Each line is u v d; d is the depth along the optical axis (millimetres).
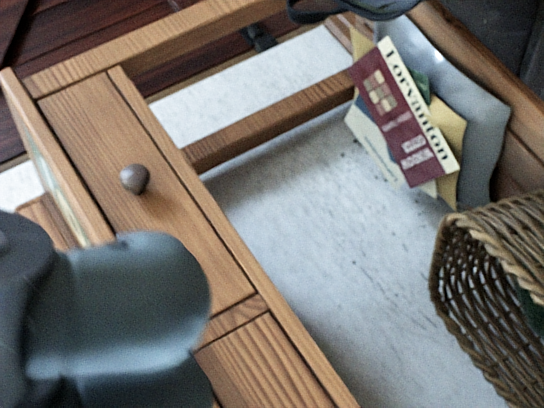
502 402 1285
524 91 1159
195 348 962
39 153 1134
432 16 1257
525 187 1246
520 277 1037
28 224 100
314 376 940
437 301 1277
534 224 1088
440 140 1255
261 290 1000
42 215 1292
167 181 1084
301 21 1101
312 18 1093
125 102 1157
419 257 1424
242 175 1521
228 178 1518
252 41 1734
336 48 1683
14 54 1763
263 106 1606
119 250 100
